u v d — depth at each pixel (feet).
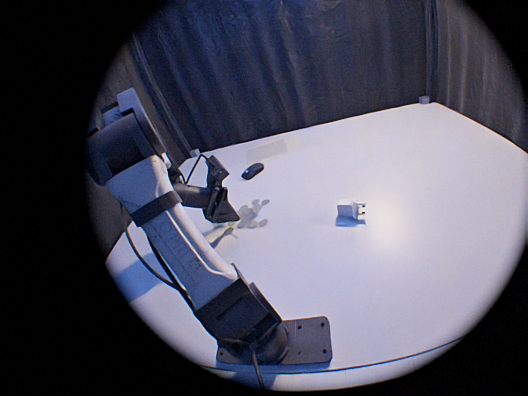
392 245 1.339
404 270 1.173
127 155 0.656
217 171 1.491
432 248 1.242
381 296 1.081
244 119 3.541
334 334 0.970
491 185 1.529
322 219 1.691
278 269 1.384
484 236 1.194
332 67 3.130
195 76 3.086
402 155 2.212
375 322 0.974
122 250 1.874
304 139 3.212
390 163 2.139
